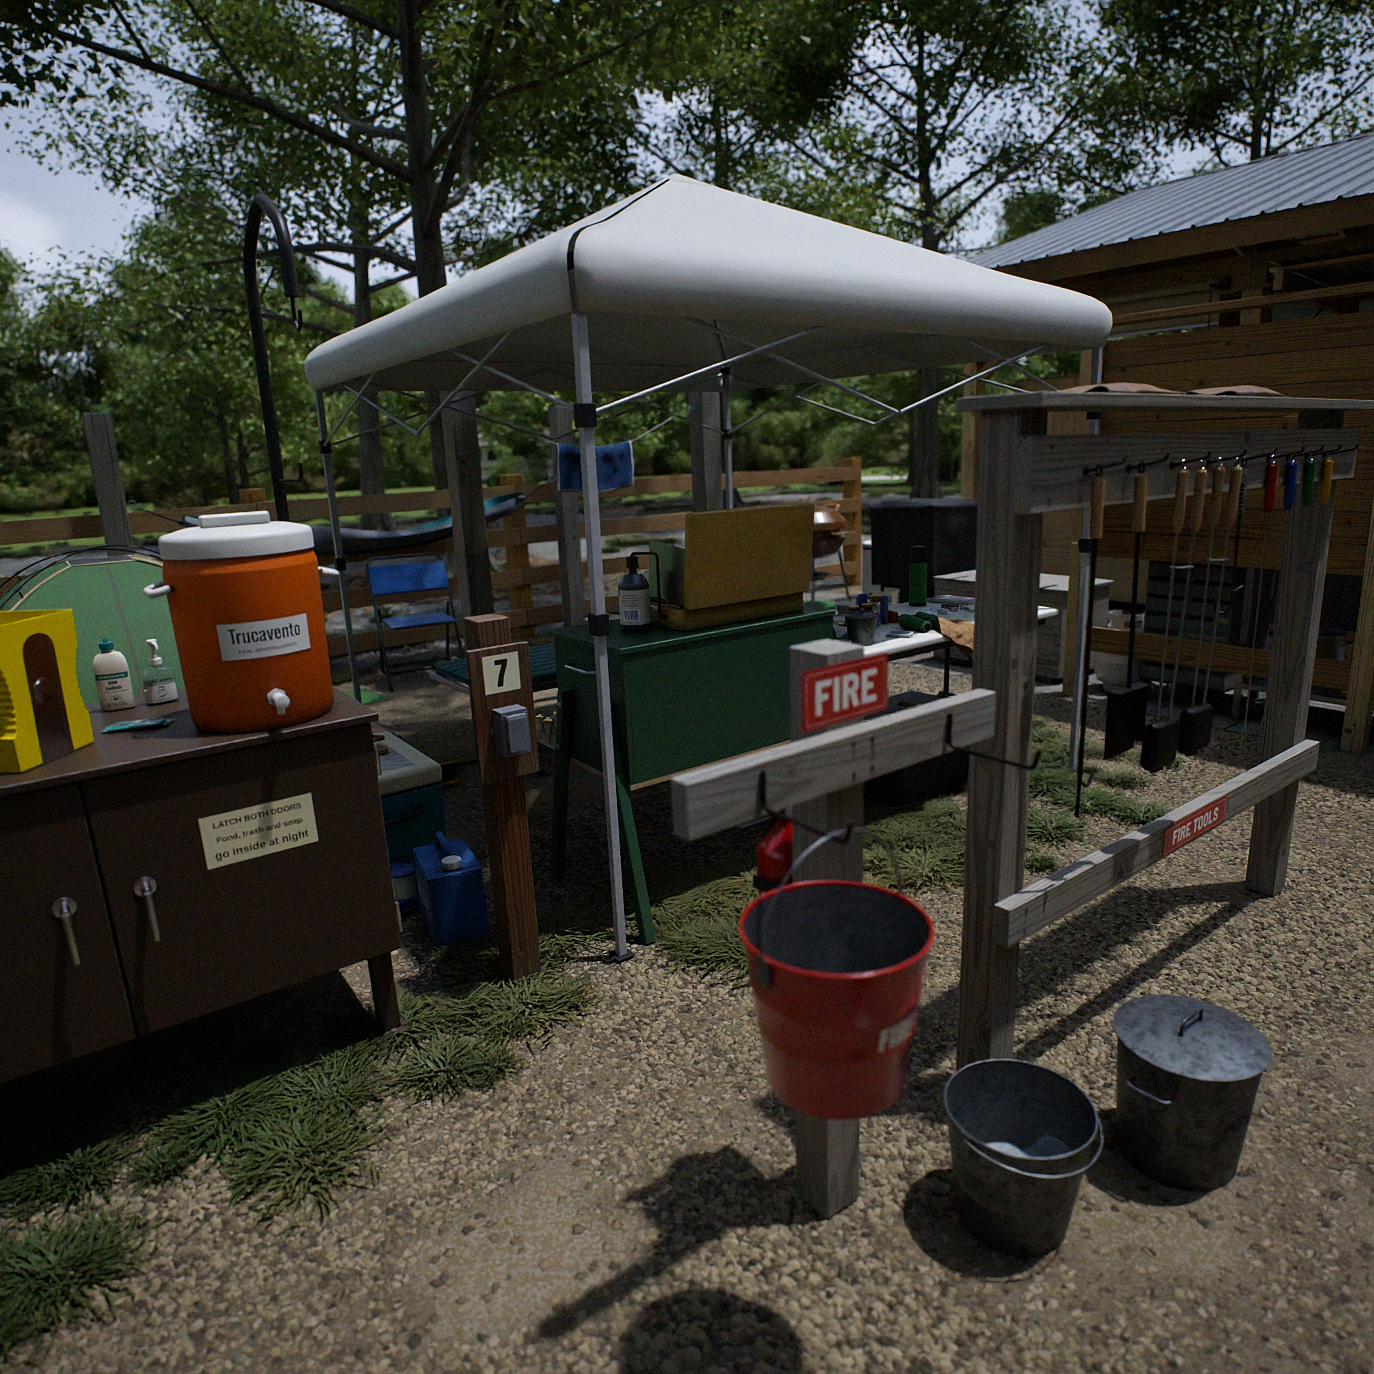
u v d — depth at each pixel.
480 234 20.685
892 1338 1.506
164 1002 1.994
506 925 2.555
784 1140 1.969
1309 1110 1.968
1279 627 2.737
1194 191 8.252
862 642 3.317
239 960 2.077
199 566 1.931
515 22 7.326
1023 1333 1.502
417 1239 1.743
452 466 4.847
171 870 1.958
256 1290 1.638
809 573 3.103
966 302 3.082
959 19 16.105
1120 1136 1.875
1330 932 2.669
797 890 1.429
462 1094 2.153
